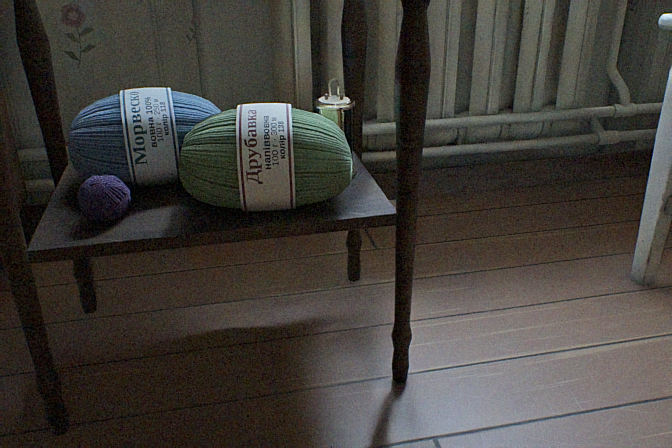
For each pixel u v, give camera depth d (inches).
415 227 28.62
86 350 35.03
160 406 30.96
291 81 47.56
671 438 28.75
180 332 36.46
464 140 54.18
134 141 29.25
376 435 29.09
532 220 49.33
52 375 28.00
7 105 44.50
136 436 29.18
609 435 28.95
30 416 30.42
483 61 50.22
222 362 33.97
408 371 33.15
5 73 43.60
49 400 28.33
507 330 36.33
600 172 56.64
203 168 26.87
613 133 54.62
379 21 47.69
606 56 58.36
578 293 39.79
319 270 42.69
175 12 44.24
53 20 42.84
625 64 57.32
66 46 43.69
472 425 29.60
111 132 29.20
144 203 29.74
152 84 45.97
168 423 29.91
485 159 60.28
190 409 30.75
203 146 26.85
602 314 37.69
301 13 45.66
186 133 30.07
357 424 29.73
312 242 46.36
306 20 46.18
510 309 38.26
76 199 30.24
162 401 31.27
